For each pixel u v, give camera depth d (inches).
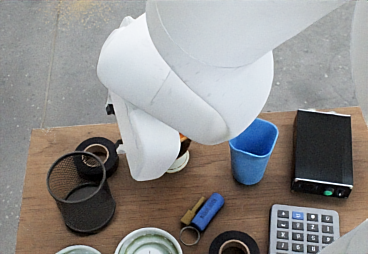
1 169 64.62
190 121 17.07
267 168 29.87
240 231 26.65
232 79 12.63
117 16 82.26
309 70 73.93
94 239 27.35
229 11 8.48
